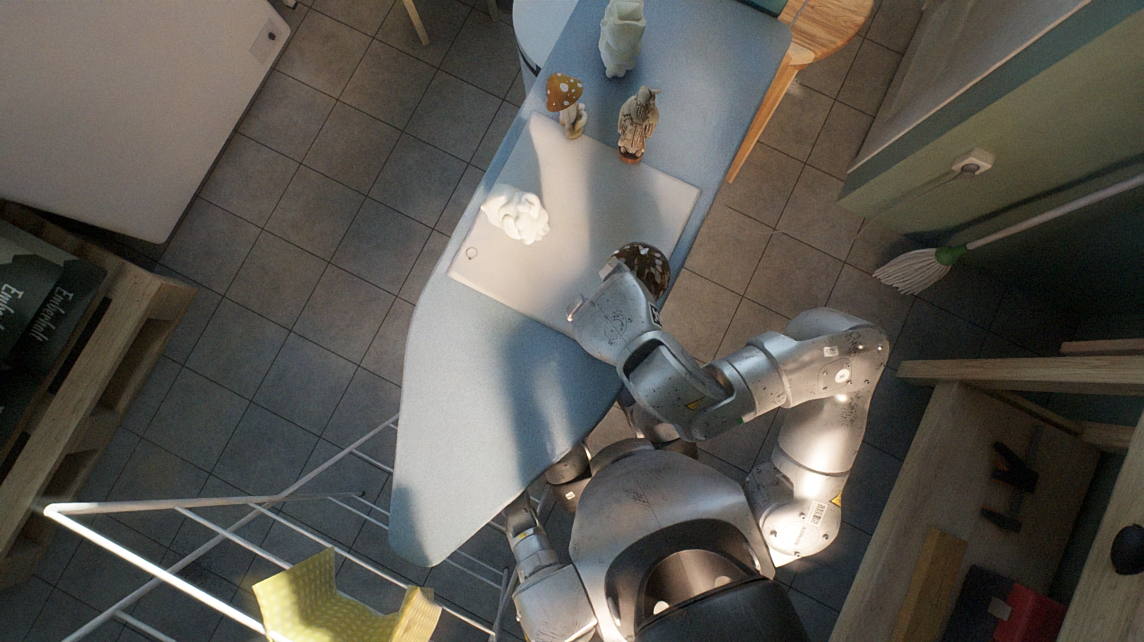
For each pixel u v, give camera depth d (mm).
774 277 1578
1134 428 1193
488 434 663
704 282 1576
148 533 1497
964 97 1119
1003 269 1508
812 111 1636
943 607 1204
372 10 1674
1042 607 1070
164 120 1369
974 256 1515
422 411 666
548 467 661
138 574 1484
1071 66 859
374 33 1666
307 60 1656
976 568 1230
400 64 1654
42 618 1472
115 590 1480
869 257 1584
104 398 1517
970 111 1064
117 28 1166
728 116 709
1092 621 785
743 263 1583
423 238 1592
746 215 1601
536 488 1510
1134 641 690
